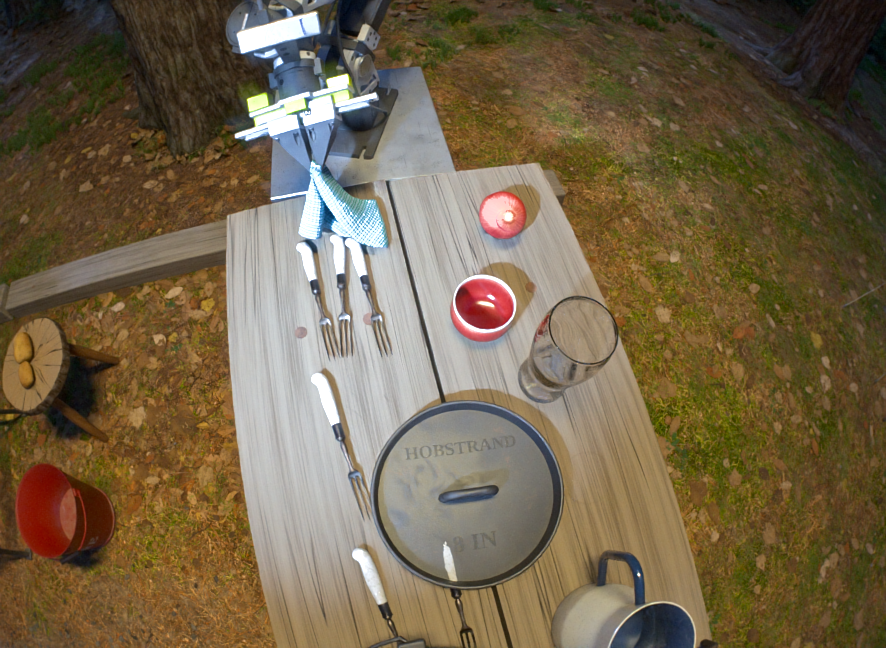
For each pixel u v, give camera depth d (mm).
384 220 679
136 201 1634
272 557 463
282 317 599
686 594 459
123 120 1881
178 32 1322
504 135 1890
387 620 434
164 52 1366
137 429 1232
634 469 535
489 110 1964
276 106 520
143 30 1254
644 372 1437
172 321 1409
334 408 536
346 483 511
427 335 616
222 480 1197
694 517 1221
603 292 1562
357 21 616
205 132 1740
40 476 941
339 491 506
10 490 1057
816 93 2537
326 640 424
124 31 1282
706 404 1397
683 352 1480
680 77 2327
